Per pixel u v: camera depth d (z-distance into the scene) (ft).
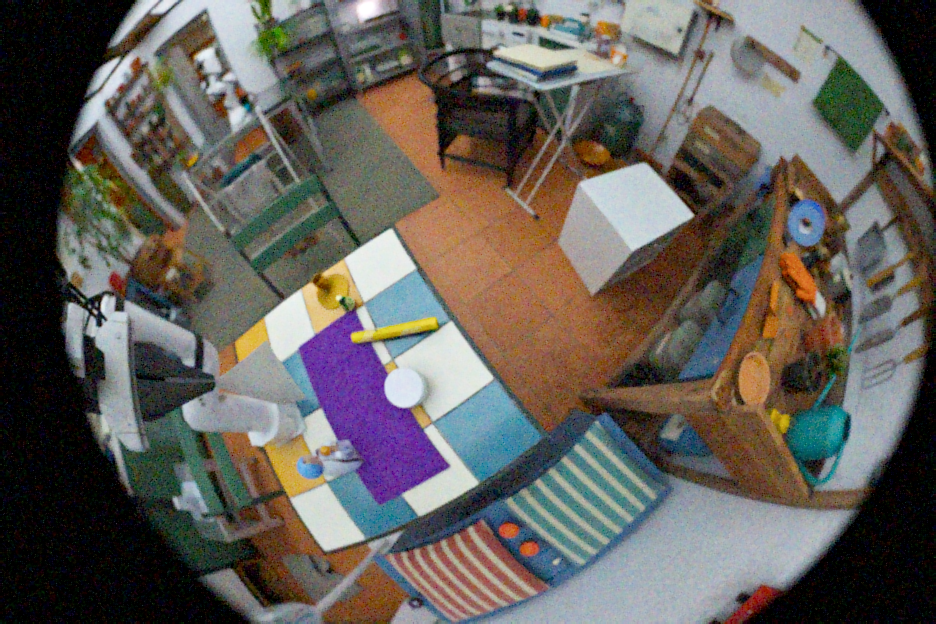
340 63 7.471
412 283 1.901
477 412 1.452
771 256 1.425
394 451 1.279
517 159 5.316
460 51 4.542
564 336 3.978
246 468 2.045
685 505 1.366
